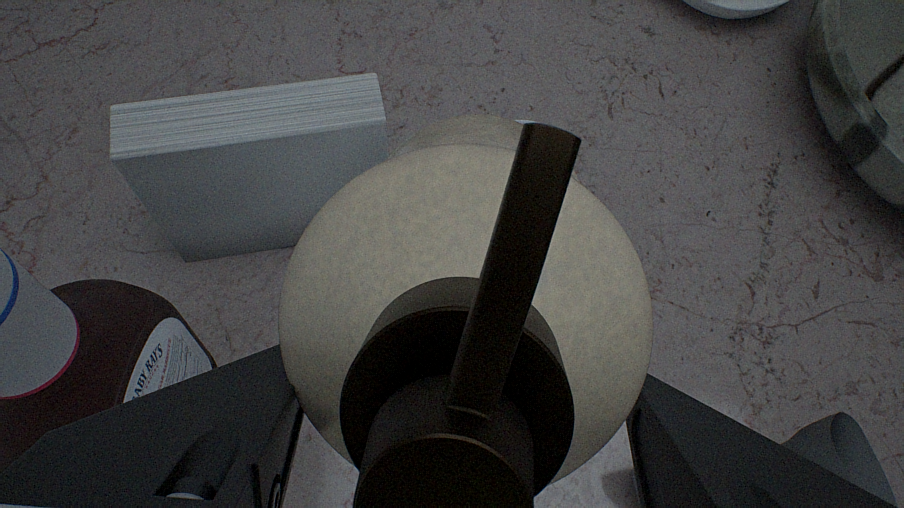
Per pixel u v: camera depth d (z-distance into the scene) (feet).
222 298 1.492
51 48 1.775
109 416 0.344
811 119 1.788
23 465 0.297
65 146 1.645
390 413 0.243
